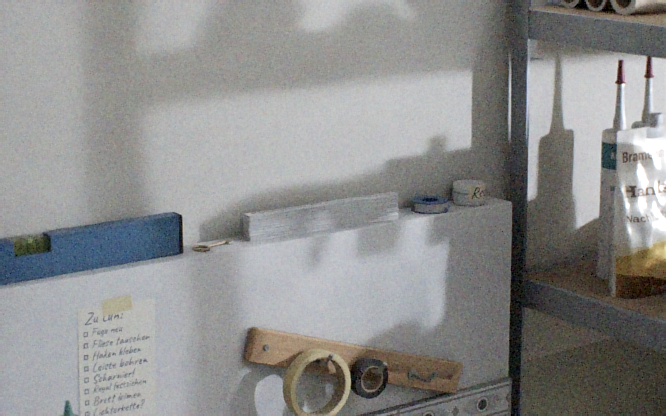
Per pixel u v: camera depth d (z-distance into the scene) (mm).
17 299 1816
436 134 2215
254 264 2000
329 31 2079
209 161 2008
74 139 1892
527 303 2288
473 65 2232
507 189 2310
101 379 1899
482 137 2265
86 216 1920
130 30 1909
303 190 2100
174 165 1979
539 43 2297
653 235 2164
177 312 1946
